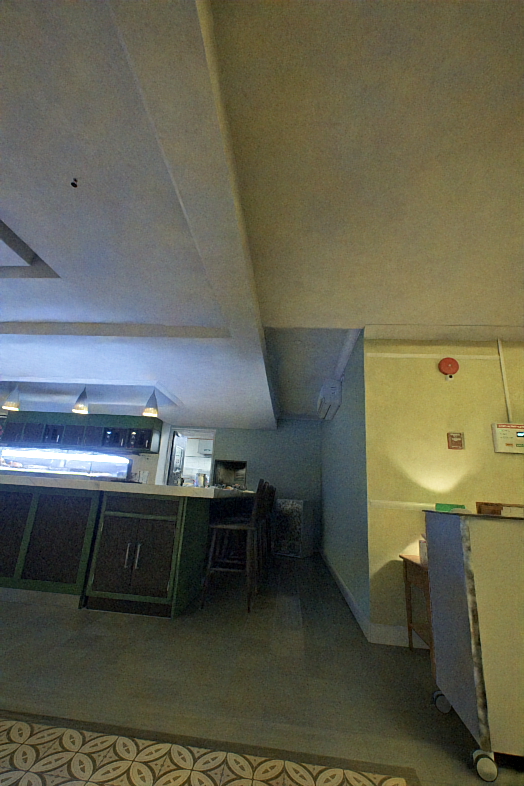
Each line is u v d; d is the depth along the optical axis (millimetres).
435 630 1597
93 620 2267
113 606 2454
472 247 1883
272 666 1815
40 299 2591
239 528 2774
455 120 1271
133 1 880
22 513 2656
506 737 1161
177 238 1833
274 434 6453
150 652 1879
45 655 1772
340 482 3800
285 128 1338
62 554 2542
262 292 2431
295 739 1280
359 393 2906
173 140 1224
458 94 1191
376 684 1705
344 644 2153
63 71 1131
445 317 2595
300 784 1080
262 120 1315
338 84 1185
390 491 2468
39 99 1219
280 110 1277
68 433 6032
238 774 1103
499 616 1259
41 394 5251
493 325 2662
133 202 1635
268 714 1415
